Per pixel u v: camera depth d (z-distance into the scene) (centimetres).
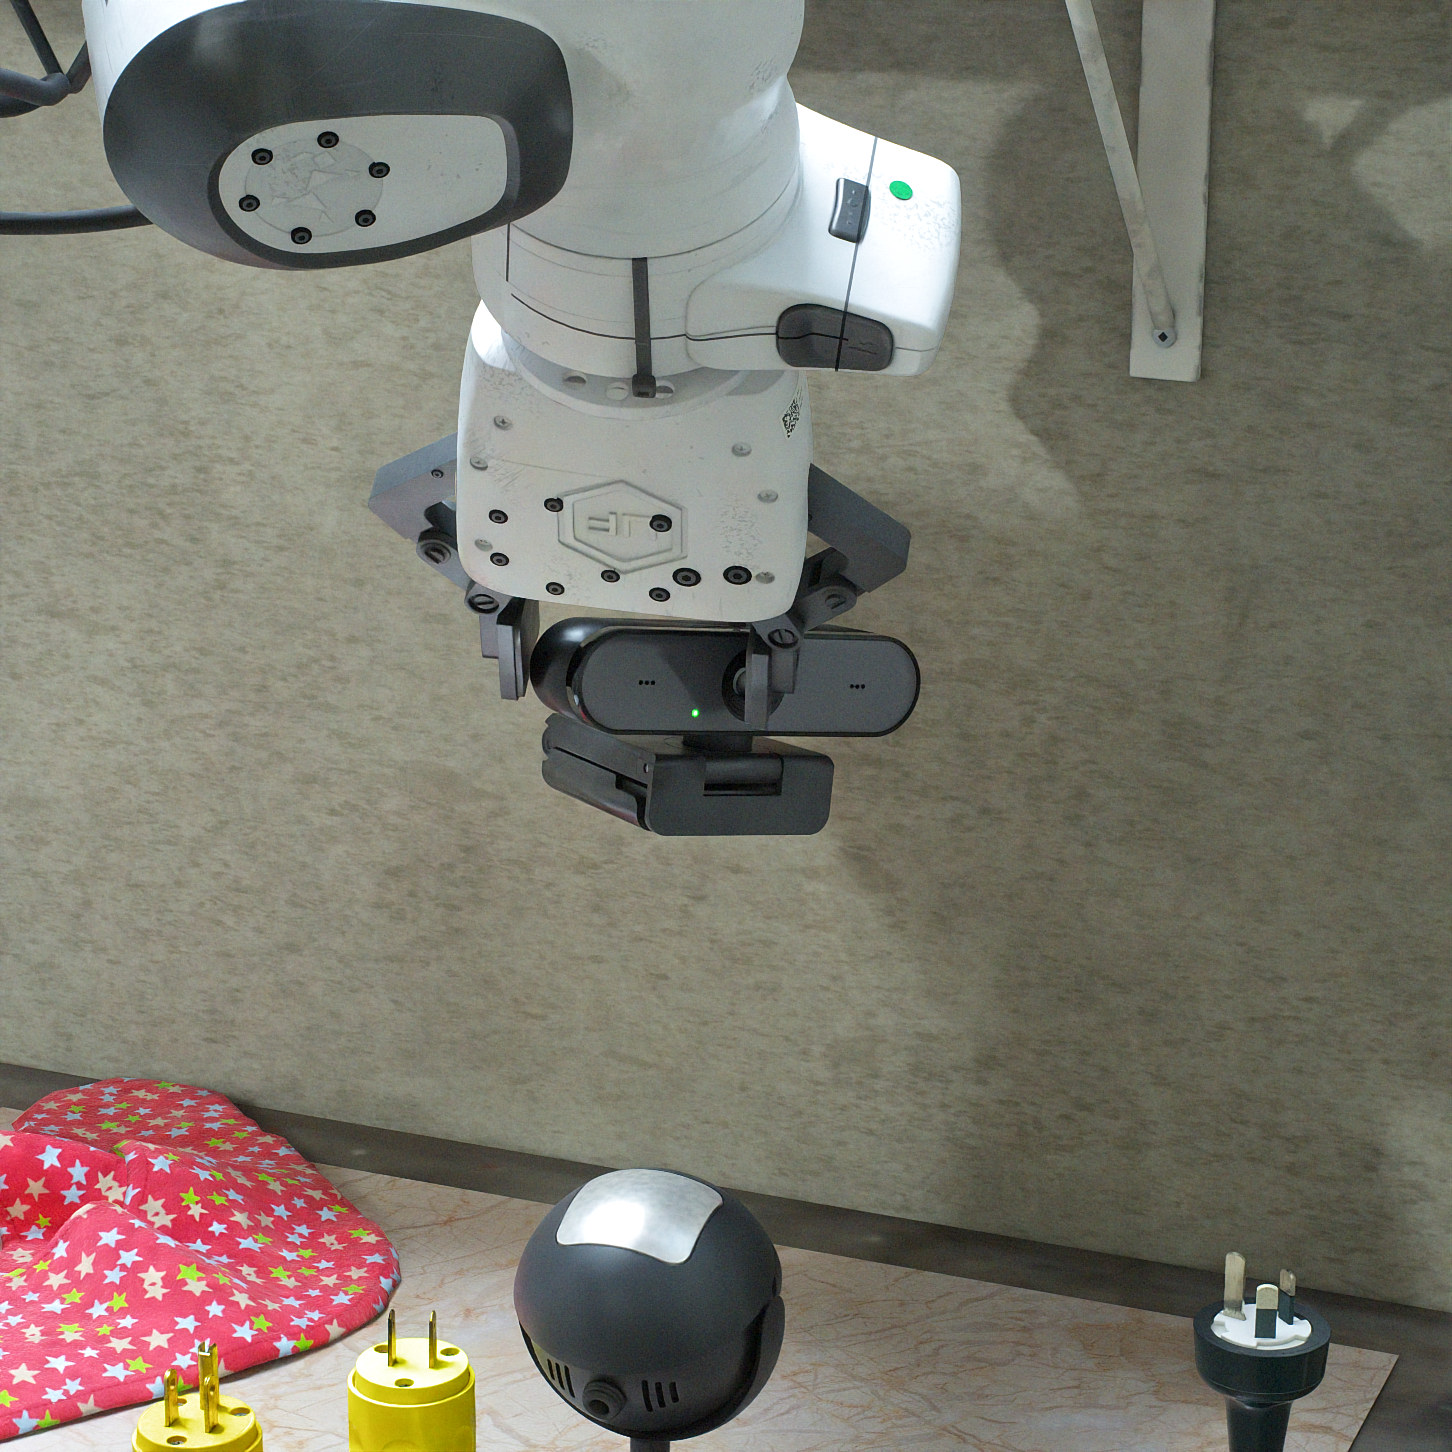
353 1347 125.9
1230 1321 113.4
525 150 89.5
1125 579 127.1
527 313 97.9
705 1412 108.1
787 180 96.4
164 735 144.0
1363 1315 128.9
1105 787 129.4
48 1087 148.3
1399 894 126.3
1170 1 120.7
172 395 139.8
